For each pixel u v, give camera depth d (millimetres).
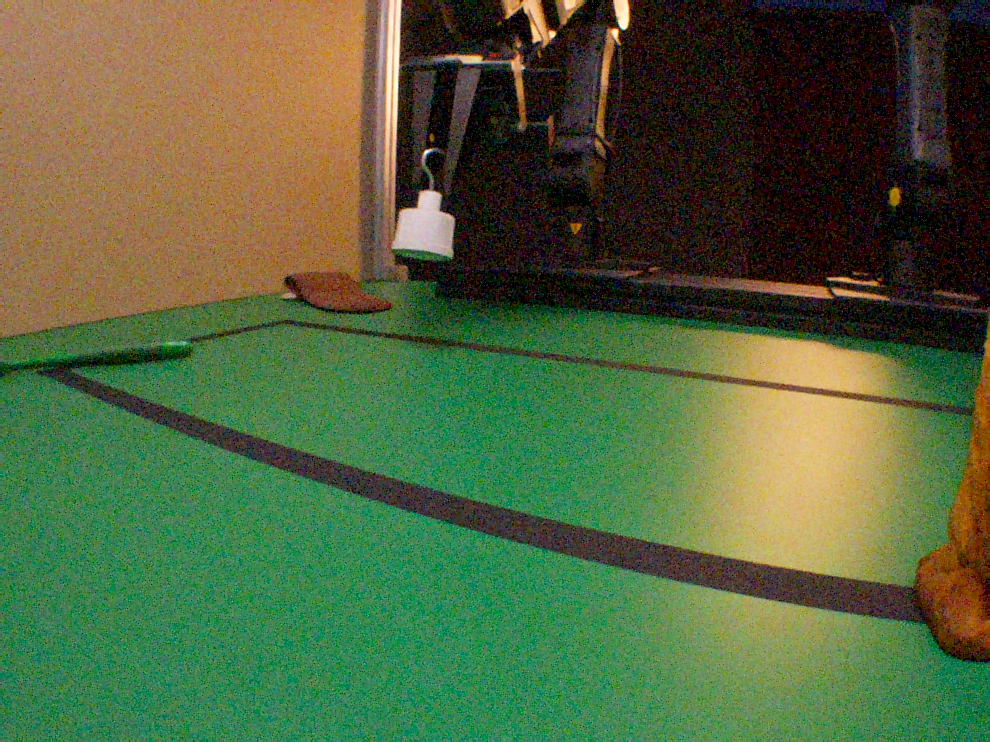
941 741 87
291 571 159
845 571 158
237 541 173
